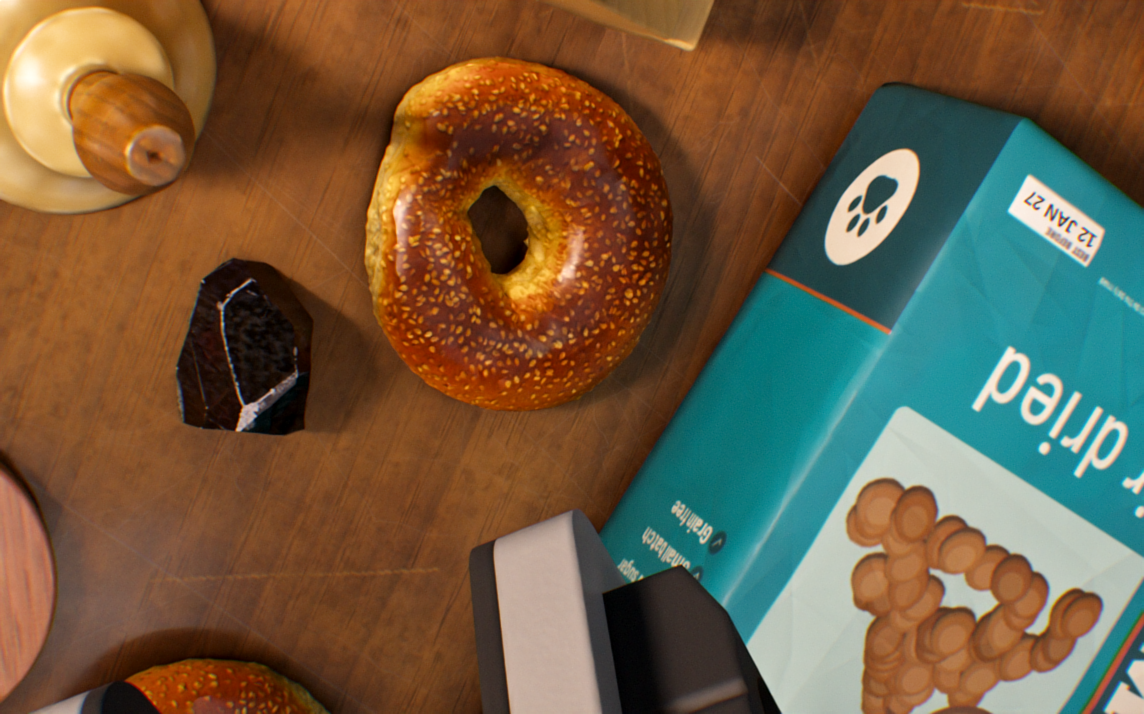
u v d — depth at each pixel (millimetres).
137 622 575
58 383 548
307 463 582
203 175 548
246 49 543
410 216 550
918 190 560
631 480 623
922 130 576
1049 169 546
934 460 552
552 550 111
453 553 607
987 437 556
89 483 559
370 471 590
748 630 548
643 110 591
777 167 612
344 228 567
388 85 561
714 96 598
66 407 551
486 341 560
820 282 578
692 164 602
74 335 547
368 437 587
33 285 539
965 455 555
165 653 581
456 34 564
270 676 577
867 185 582
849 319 556
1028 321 551
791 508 543
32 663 555
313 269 567
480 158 553
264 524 582
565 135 558
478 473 603
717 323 619
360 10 552
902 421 547
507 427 602
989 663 578
